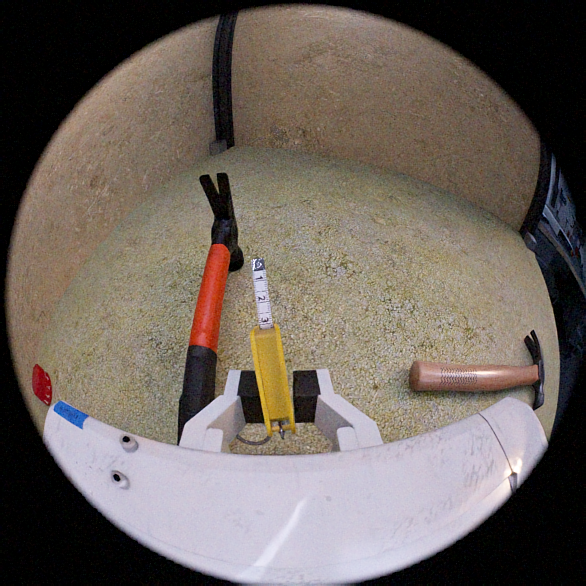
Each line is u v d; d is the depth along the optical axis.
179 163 0.481
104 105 0.158
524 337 0.243
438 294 0.289
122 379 0.203
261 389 0.075
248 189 0.429
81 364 0.202
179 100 0.355
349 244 0.338
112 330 0.238
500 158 0.336
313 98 0.441
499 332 0.251
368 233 0.356
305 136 0.539
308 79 0.396
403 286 0.294
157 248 0.327
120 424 0.171
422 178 0.514
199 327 0.183
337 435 0.066
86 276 0.292
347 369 0.228
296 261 0.313
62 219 0.219
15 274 0.098
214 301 0.200
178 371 0.218
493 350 0.235
